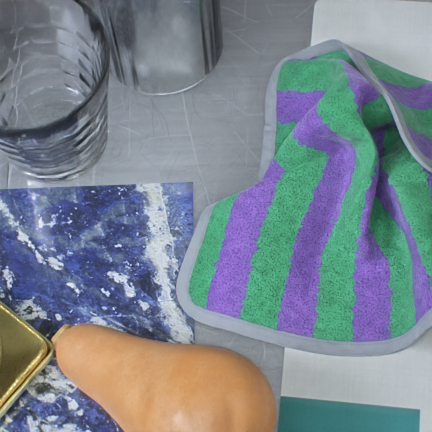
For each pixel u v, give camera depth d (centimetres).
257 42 62.4
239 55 62.1
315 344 54.4
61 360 52.6
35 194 59.0
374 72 58.2
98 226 58.0
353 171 56.5
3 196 59.0
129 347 50.8
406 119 55.8
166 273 56.7
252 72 61.6
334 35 62.2
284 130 59.7
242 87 61.2
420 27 62.1
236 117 60.5
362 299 55.3
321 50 61.4
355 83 55.2
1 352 53.6
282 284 55.2
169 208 58.2
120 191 58.8
